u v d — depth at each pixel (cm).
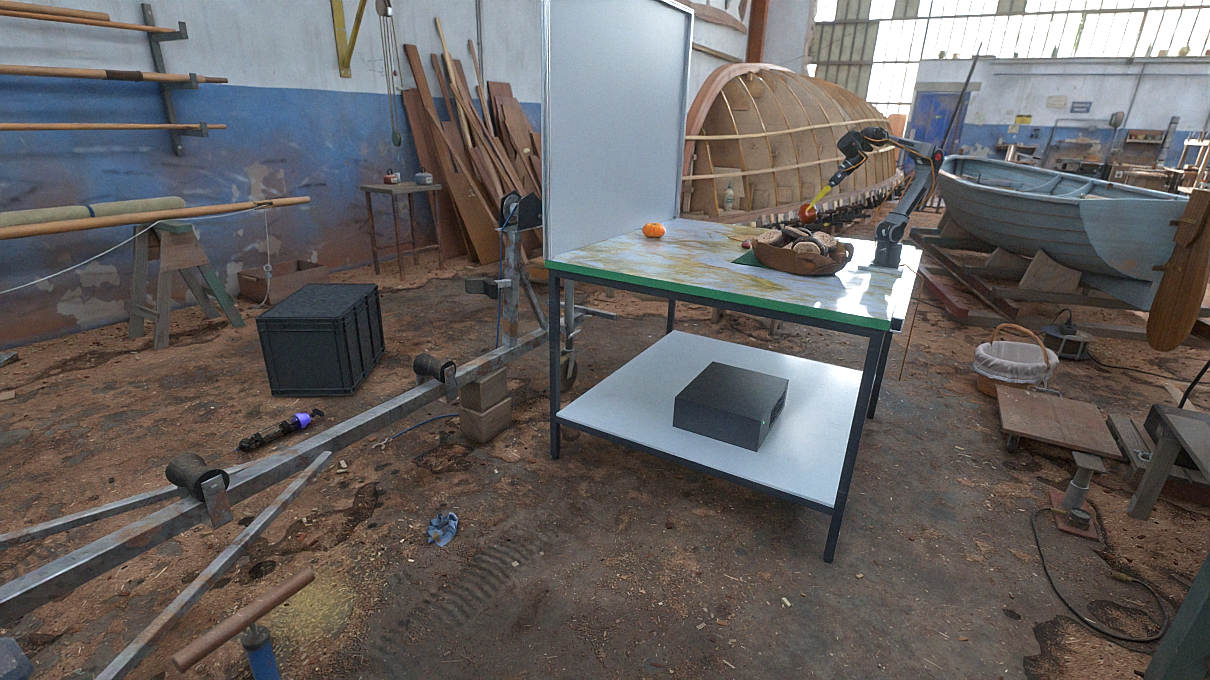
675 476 226.6
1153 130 1002.9
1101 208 339.4
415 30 515.0
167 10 353.3
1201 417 237.6
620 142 234.0
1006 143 1117.6
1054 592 174.3
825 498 179.5
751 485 189.7
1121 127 1024.4
